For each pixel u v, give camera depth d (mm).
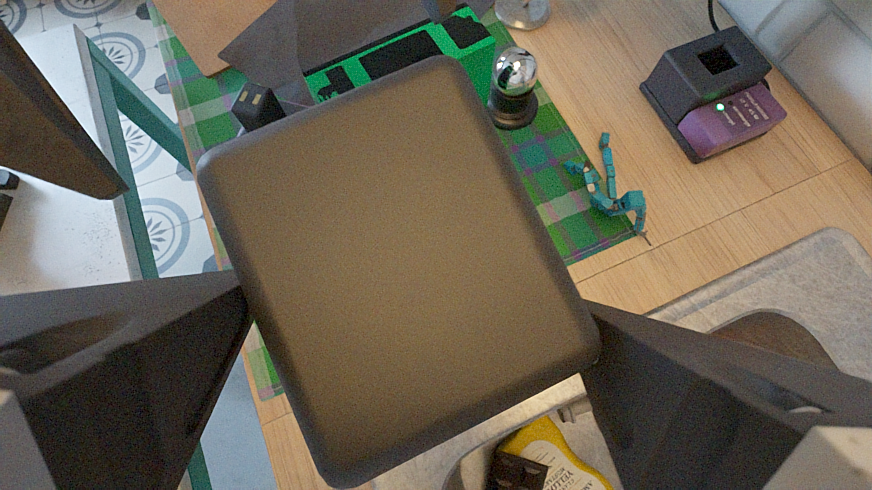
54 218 366
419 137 80
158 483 57
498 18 493
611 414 80
